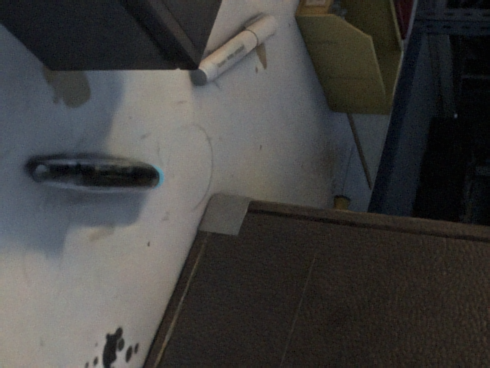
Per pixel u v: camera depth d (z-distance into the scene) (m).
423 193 1.224
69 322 0.348
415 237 0.410
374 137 0.935
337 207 0.758
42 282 0.325
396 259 0.405
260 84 0.554
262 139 0.570
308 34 0.628
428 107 1.282
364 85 0.674
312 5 0.607
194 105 0.454
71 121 0.335
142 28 0.253
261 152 0.570
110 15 0.249
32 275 0.317
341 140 0.794
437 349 0.360
